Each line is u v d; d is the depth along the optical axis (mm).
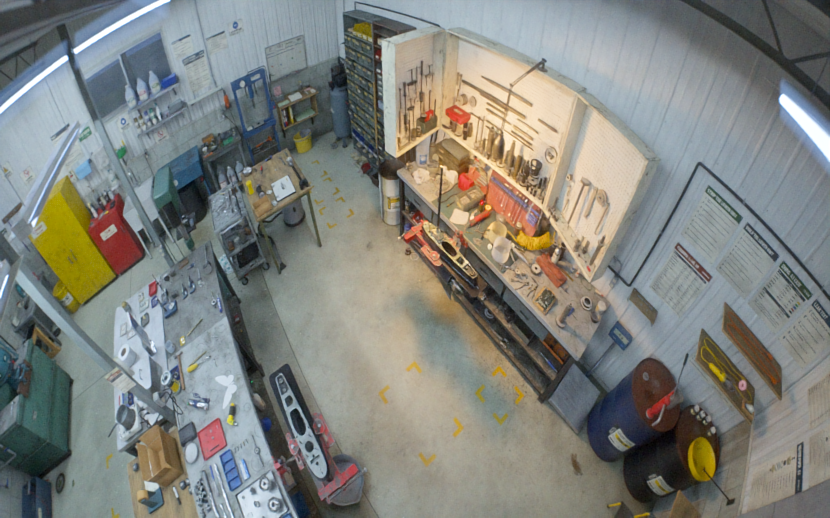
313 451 1619
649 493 1946
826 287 769
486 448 2576
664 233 1825
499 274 2655
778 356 1143
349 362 3055
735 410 1526
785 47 703
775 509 686
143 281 3430
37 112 1754
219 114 4059
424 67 2846
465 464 2490
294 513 1474
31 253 2210
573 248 2248
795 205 898
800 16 554
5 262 469
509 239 2828
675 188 1642
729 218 1331
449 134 3226
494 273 2746
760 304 1232
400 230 4069
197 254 2637
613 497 2180
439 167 3545
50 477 1501
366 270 3777
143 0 2365
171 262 2508
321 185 4755
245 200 4528
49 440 1491
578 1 1707
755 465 1081
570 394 2786
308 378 2914
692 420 1766
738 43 940
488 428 2691
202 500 1345
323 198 4565
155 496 1365
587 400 2733
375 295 3565
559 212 2511
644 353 2296
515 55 2231
